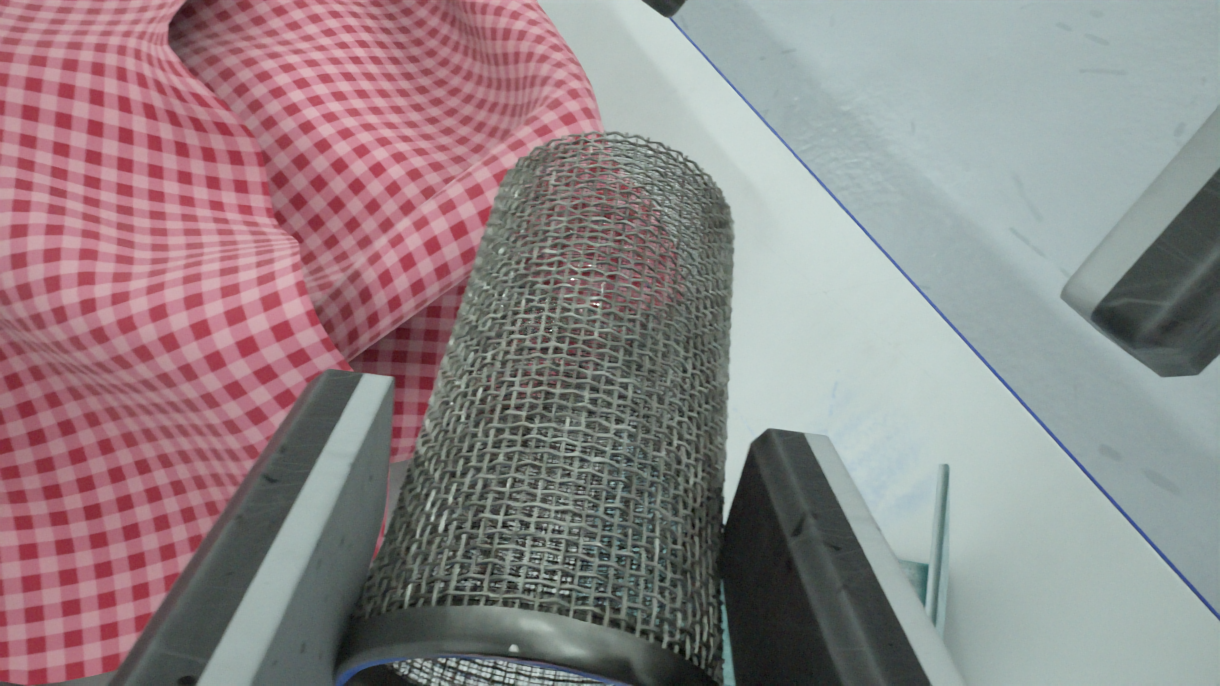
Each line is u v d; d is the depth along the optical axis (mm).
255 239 324
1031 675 301
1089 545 314
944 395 357
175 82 334
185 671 53
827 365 380
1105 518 317
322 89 389
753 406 383
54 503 324
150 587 327
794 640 77
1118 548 311
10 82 319
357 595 91
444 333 372
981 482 337
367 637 80
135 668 53
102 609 319
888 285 389
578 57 528
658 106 487
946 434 350
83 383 321
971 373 358
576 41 536
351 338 311
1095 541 314
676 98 486
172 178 337
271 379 282
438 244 304
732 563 100
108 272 290
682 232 116
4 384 330
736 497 102
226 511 70
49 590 310
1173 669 289
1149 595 301
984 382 355
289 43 408
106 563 323
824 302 395
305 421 83
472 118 408
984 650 309
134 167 333
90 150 327
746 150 452
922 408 358
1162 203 65
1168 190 65
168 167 338
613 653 75
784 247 416
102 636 316
